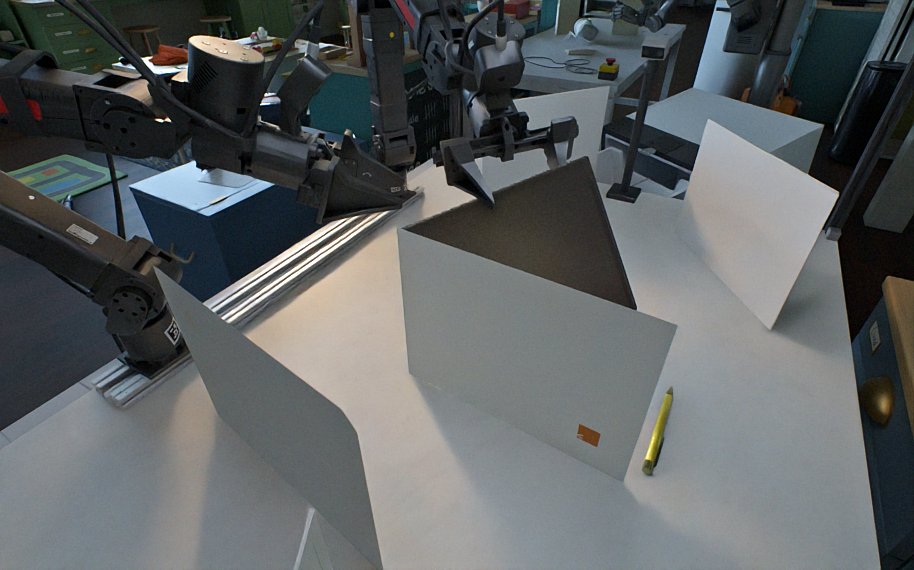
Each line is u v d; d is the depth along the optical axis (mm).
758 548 448
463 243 554
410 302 550
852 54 3543
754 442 541
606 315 409
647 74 892
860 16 3421
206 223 1590
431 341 565
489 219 536
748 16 2155
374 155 903
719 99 1715
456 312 515
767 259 685
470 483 501
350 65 2056
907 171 2302
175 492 494
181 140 473
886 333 785
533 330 465
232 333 385
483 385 551
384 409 579
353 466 348
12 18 3820
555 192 500
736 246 746
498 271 453
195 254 1746
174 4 5130
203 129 441
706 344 668
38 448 537
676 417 568
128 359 602
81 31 4005
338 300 749
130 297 530
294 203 1865
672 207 996
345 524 434
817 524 466
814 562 438
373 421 565
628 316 398
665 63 5512
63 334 1843
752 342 671
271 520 471
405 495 491
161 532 461
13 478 507
